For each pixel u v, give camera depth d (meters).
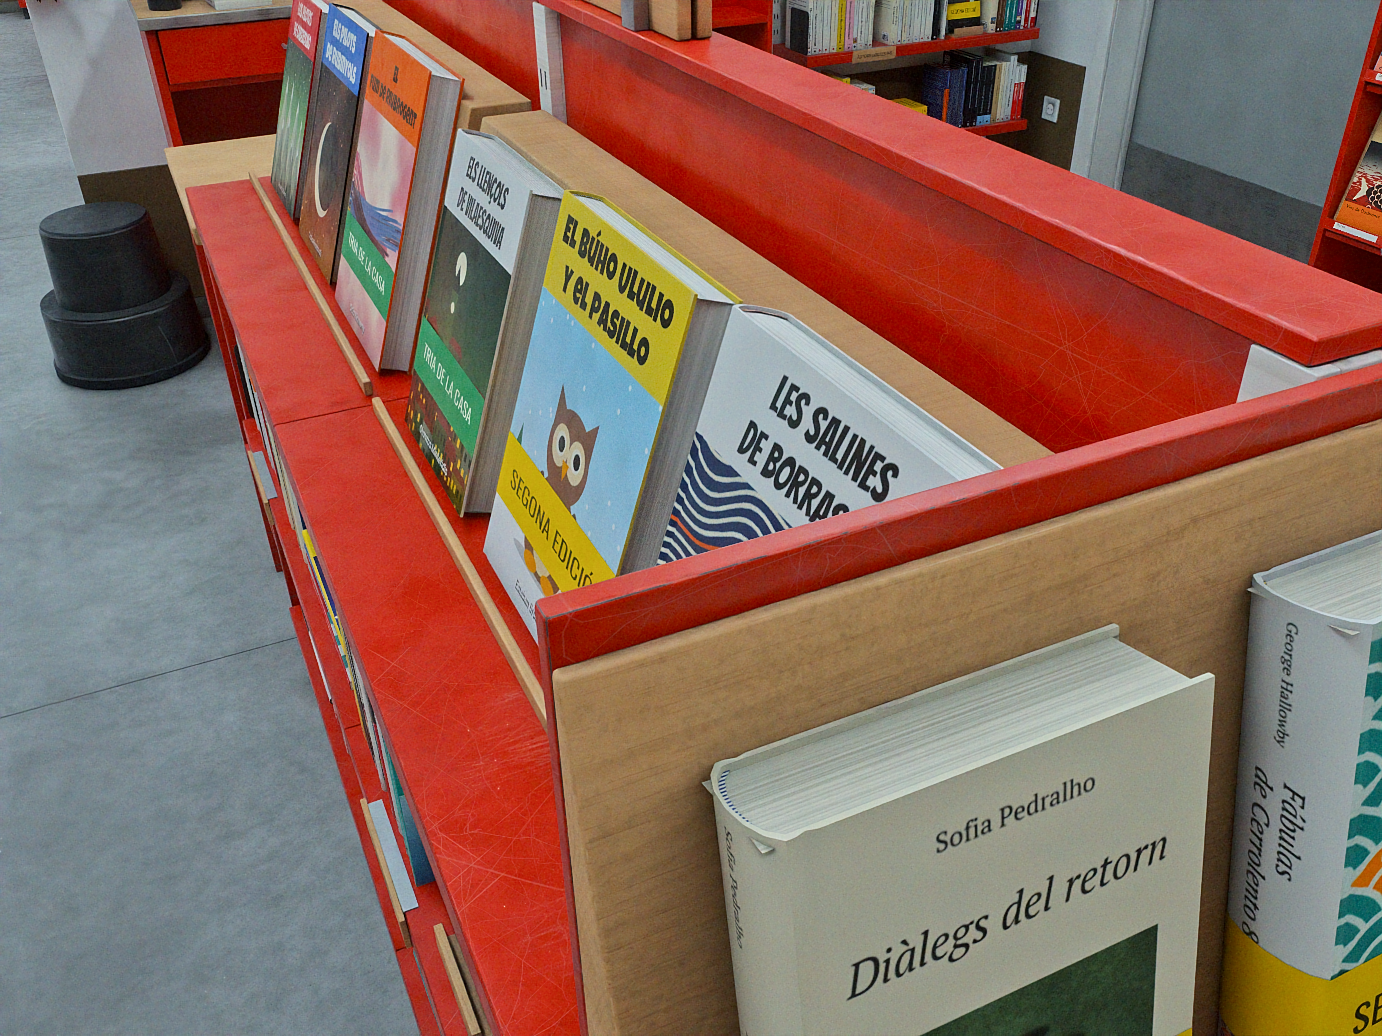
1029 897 0.344
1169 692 0.343
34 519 2.778
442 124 1.095
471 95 1.102
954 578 0.351
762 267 0.728
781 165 0.737
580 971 0.378
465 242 0.961
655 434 0.679
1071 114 4.486
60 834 1.963
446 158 1.109
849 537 0.333
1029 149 4.742
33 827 1.977
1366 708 0.378
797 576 0.332
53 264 3.237
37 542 2.696
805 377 0.546
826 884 0.309
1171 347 0.483
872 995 0.329
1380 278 3.438
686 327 0.653
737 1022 0.369
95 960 1.756
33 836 1.960
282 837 1.950
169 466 2.976
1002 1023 0.356
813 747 0.341
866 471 0.505
